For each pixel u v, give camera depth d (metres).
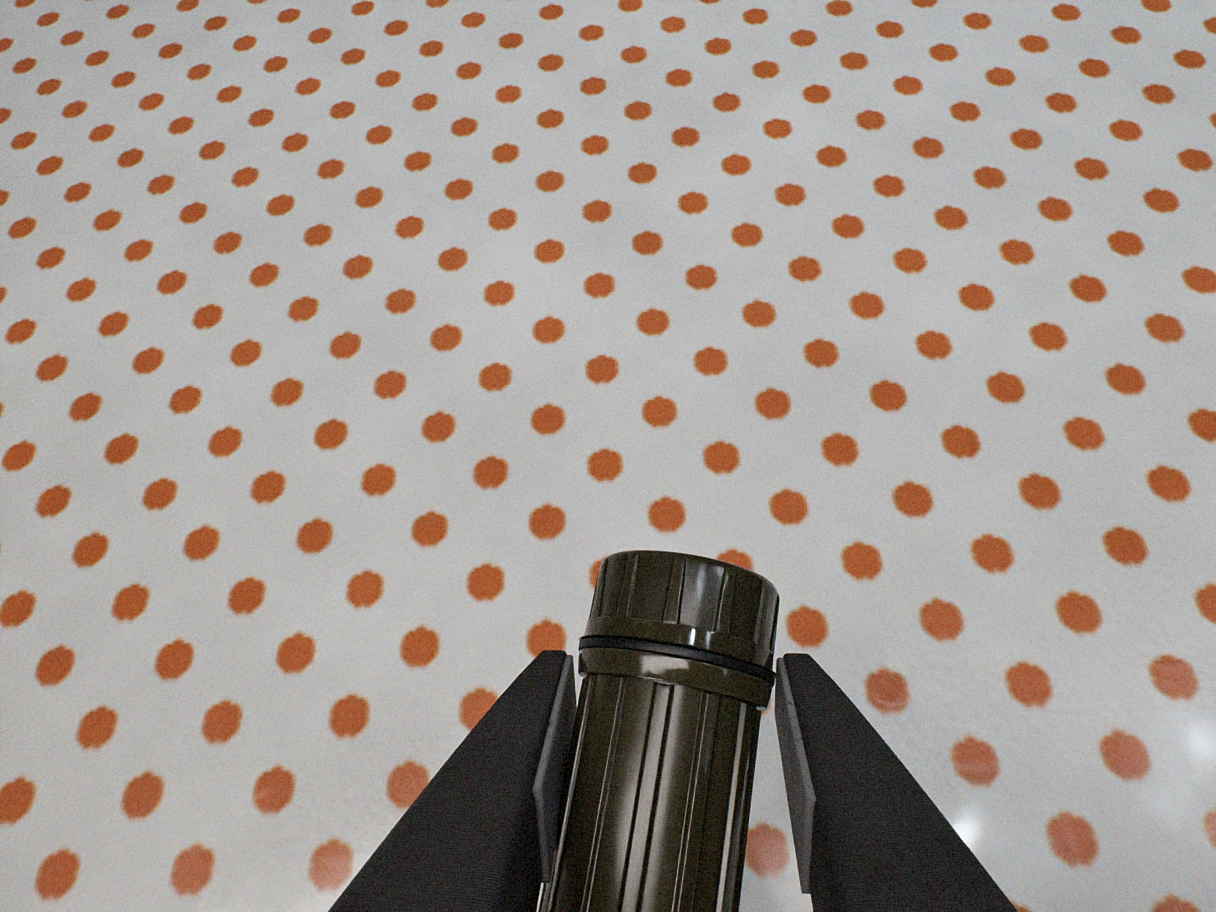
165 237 0.352
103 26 0.436
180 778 0.240
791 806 0.114
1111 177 0.321
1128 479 0.259
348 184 0.359
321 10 0.426
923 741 0.227
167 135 0.386
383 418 0.296
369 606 0.261
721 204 0.333
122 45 0.426
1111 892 0.206
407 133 0.372
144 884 0.226
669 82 0.373
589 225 0.334
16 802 0.241
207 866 0.227
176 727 0.247
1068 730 0.225
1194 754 0.219
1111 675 0.231
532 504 0.274
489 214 0.342
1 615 0.271
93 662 0.260
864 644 0.241
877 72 0.364
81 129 0.394
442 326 0.315
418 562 0.267
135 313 0.332
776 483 0.269
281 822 0.231
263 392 0.307
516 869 0.093
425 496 0.279
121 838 0.233
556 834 0.115
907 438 0.273
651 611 0.118
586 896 0.106
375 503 0.279
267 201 0.358
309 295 0.329
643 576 0.121
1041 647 0.236
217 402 0.306
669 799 0.109
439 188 0.352
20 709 0.254
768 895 0.212
